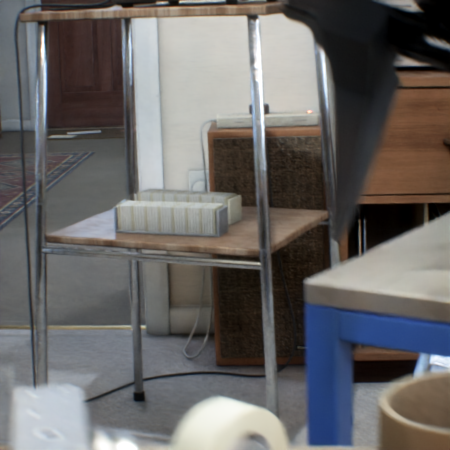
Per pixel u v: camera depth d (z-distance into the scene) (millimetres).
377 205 3085
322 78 2332
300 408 2636
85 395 2759
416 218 2897
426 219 2677
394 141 2595
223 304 2882
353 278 769
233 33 3037
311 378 779
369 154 460
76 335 3234
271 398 2097
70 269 3979
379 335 745
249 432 475
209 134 2804
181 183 3134
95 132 7490
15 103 7739
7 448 576
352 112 442
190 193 2344
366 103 440
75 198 5274
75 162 6288
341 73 441
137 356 2682
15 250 4287
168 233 2220
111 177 5798
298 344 2897
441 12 447
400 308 731
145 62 3057
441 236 880
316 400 780
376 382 2782
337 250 2421
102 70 7649
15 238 4490
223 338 2901
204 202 2309
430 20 450
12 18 7614
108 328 3284
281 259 2851
